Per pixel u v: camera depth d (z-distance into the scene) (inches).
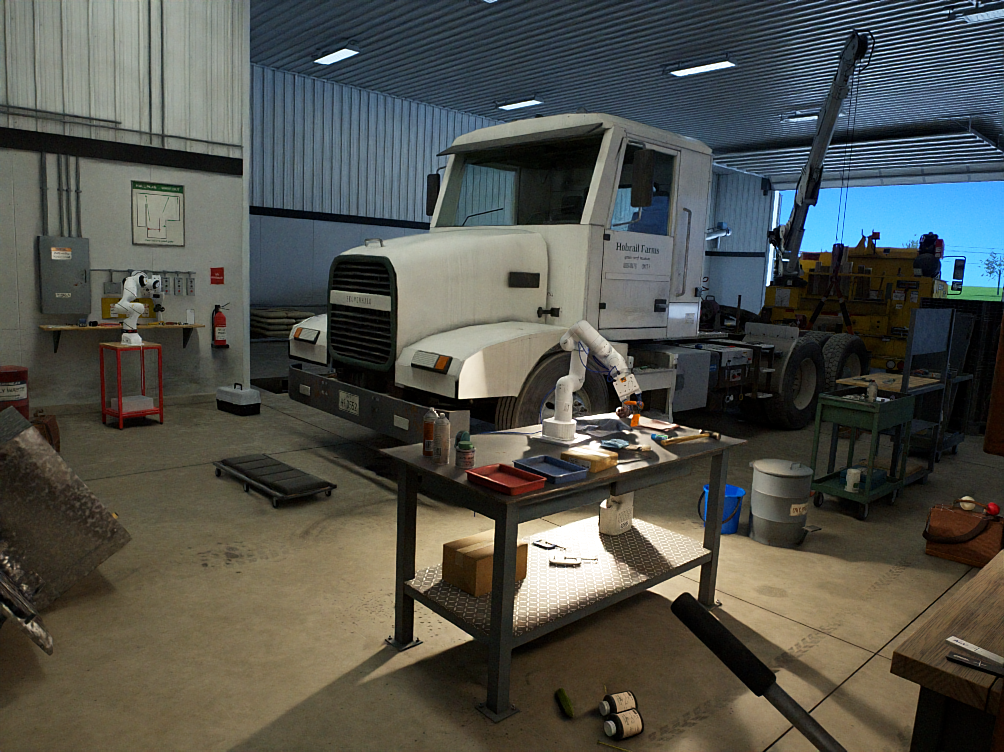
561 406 126.62
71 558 125.28
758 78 538.75
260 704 101.38
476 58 525.88
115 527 129.86
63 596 129.71
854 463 258.01
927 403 340.86
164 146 285.50
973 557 164.43
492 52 509.25
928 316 215.66
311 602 133.08
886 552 171.72
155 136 283.31
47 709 97.11
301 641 119.11
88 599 129.19
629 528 146.10
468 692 107.07
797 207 444.31
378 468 223.31
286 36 492.33
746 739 98.68
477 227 249.41
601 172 212.40
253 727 96.21
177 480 201.15
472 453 107.53
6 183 251.98
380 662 114.04
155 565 145.18
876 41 441.36
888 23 410.10
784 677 114.89
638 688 110.17
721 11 405.80
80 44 260.94
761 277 990.42
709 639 27.79
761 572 156.77
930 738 55.38
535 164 288.73
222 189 304.34
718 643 27.53
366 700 103.76
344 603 133.39
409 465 114.09
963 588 68.03
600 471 109.43
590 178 291.30
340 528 171.21
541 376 199.50
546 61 522.70
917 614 139.16
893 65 485.40
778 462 176.82
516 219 297.47
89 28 261.46
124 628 119.88
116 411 258.33
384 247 204.71
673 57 499.49
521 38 474.92
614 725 96.71
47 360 268.93
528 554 131.37
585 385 213.49
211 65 293.71
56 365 271.24
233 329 316.48
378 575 146.28
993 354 314.17
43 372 268.58
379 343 203.97
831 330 435.16
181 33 284.03
